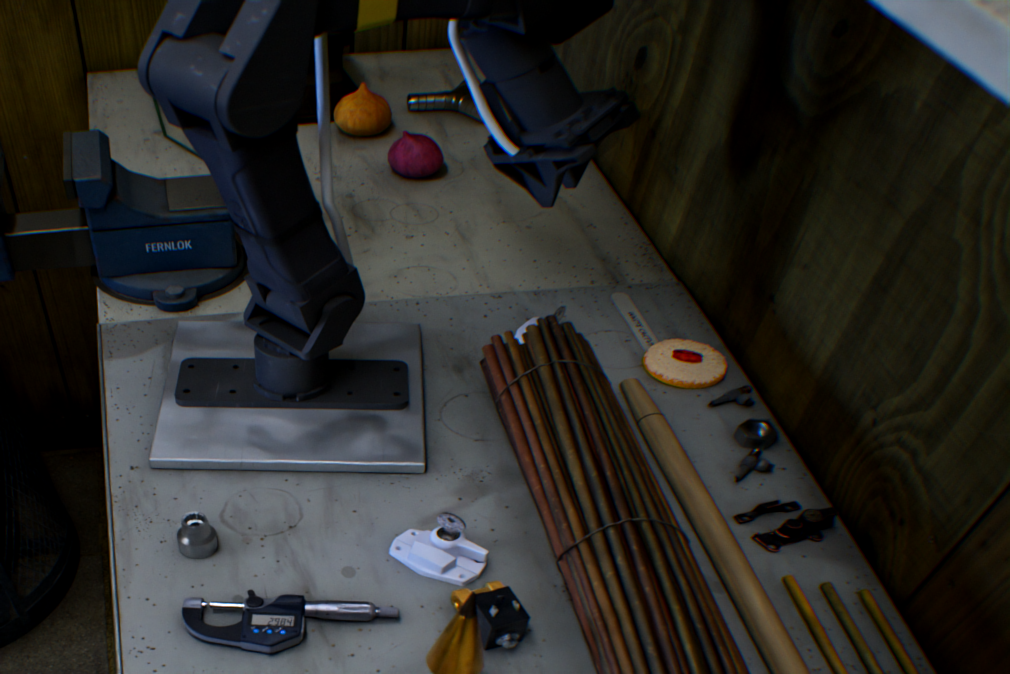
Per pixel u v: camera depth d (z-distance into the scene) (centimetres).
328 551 90.8
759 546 89.4
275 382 98.2
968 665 76.7
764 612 81.6
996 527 71.9
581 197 126.3
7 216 113.2
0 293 189.6
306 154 134.8
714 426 99.1
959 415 74.1
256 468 96.9
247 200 78.6
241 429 98.7
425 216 124.4
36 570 208.0
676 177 111.2
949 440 75.7
